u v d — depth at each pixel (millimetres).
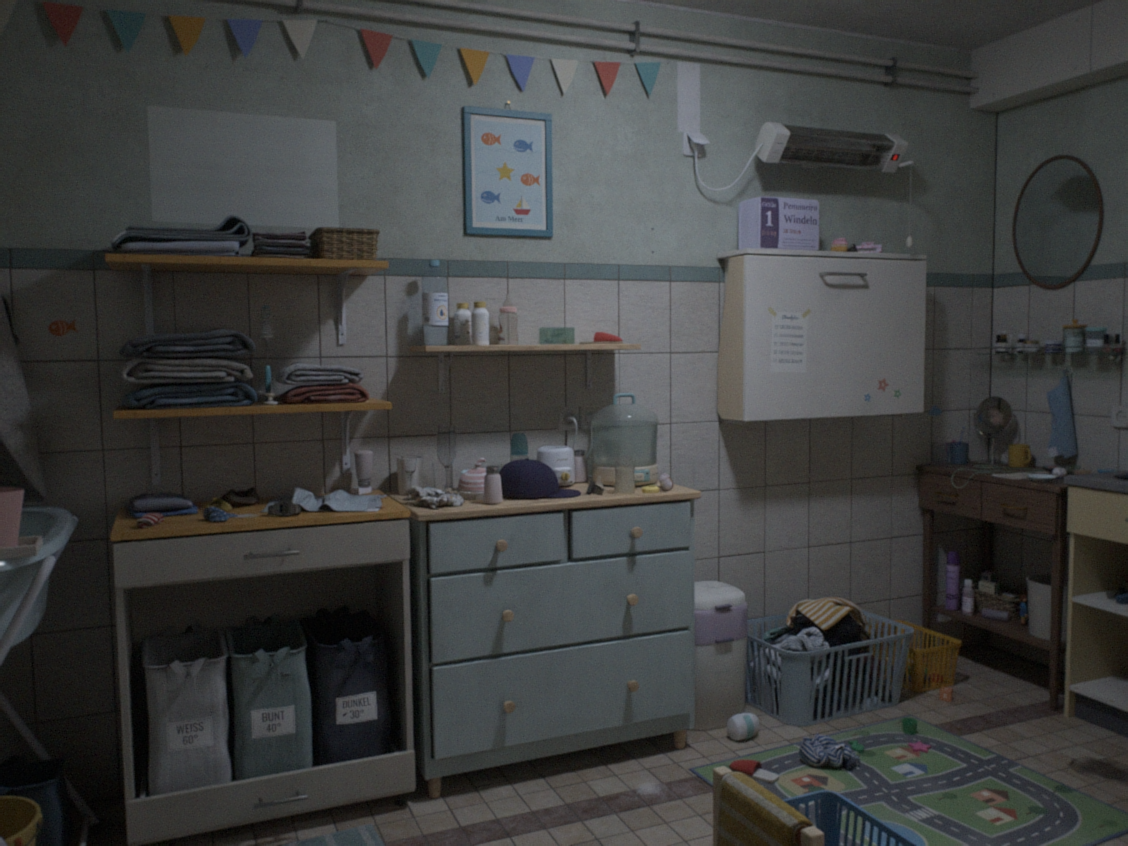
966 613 3691
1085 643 3225
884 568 3771
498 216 3035
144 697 2709
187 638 2701
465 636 2650
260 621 2812
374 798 2597
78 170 2567
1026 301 3743
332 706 2577
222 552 2378
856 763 2851
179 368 2472
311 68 2785
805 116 3476
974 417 3869
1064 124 3553
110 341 2627
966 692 3463
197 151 2679
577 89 3118
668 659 2916
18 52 2494
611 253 3207
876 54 3582
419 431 2988
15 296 2530
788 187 3468
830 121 3521
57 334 2573
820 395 3356
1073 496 3143
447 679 2638
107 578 2665
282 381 2598
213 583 2762
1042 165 3634
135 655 2692
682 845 2423
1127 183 3331
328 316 2854
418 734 2709
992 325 3901
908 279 3476
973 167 3809
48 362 2571
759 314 3232
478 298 3034
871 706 3291
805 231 3312
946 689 3387
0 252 2509
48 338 2567
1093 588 3222
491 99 3006
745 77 3365
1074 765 2857
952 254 3797
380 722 2629
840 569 3685
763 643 3225
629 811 2603
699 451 3397
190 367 2482
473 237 3014
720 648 3127
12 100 2496
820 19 3385
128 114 2605
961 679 3598
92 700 2671
